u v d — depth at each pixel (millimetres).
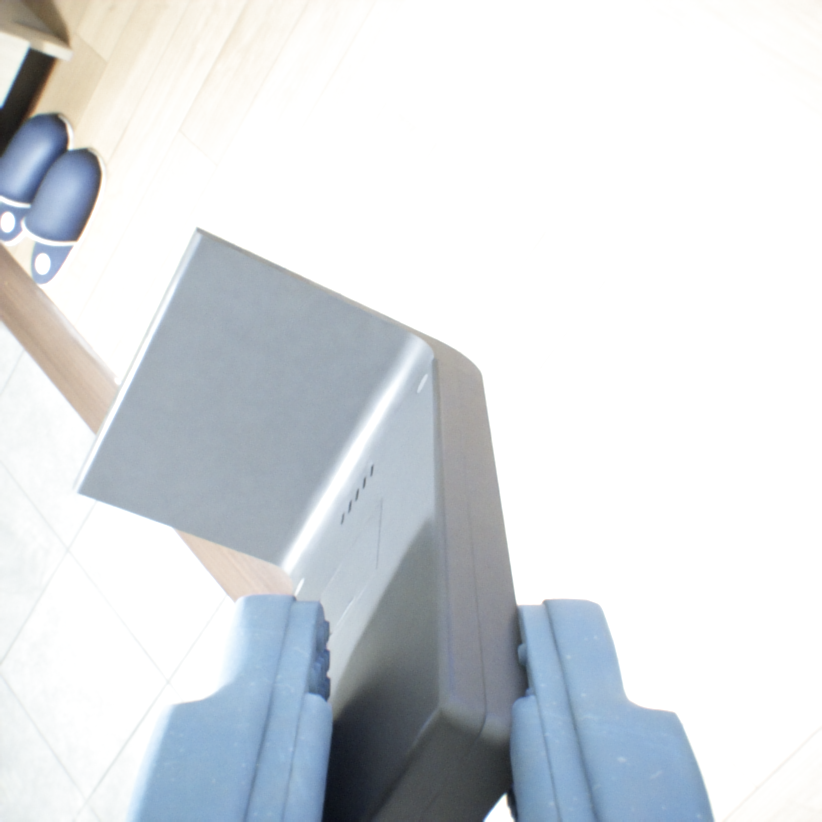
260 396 202
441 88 426
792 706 1130
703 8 369
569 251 1255
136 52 1634
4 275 1813
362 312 197
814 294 351
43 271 1743
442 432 164
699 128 370
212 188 1557
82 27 1698
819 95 349
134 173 1643
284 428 206
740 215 364
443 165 1345
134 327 1651
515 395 1298
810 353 352
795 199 354
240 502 213
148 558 1647
